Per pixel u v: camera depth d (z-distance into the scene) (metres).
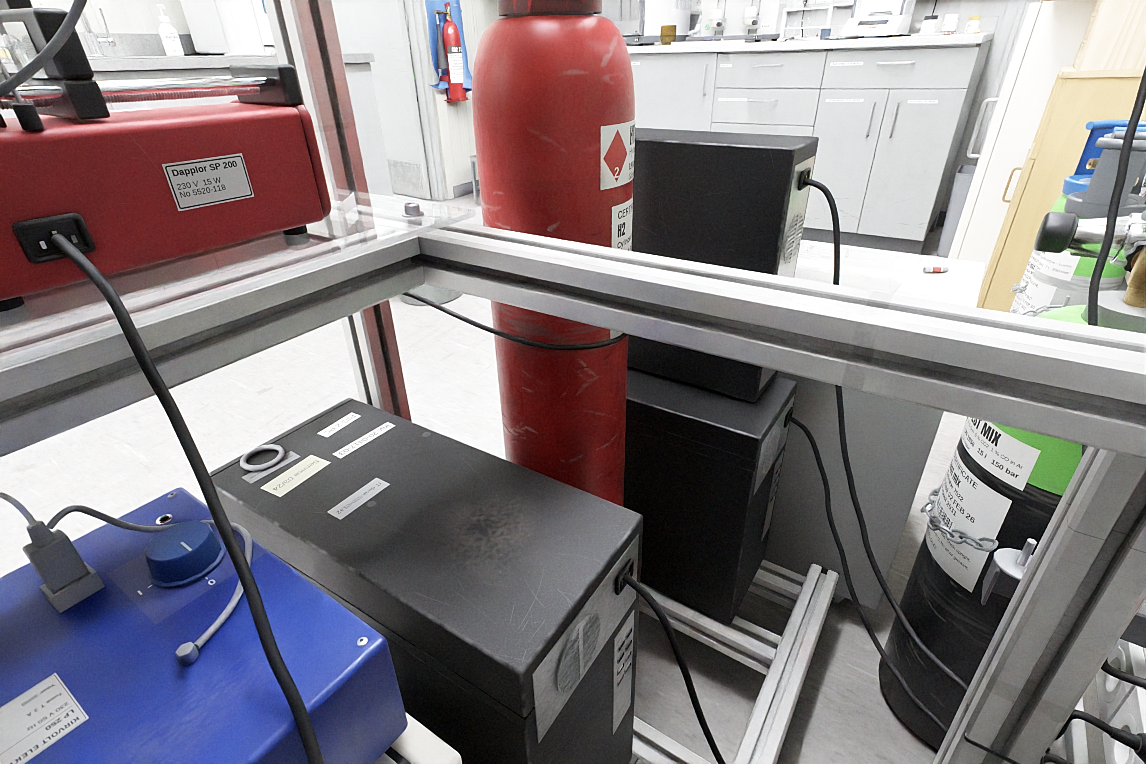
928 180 2.619
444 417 1.719
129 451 1.612
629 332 0.407
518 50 0.507
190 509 0.421
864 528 0.733
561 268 0.416
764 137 0.721
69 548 0.344
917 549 1.240
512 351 0.654
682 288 0.370
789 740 0.912
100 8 2.274
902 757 0.890
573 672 0.491
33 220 0.324
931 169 2.597
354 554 0.519
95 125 0.340
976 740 0.471
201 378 1.960
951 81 2.440
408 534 0.538
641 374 0.896
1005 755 0.465
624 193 0.588
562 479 0.717
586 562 0.504
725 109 2.954
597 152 0.543
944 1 2.897
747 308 0.352
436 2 3.649
